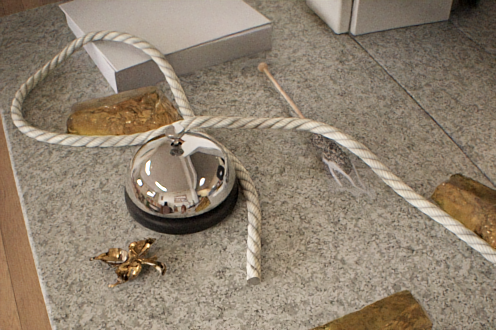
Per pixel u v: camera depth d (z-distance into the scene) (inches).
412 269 17.06
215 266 17.17
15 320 59.40
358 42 23.90
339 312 16.25
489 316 16.13
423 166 19.50
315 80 22.23
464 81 22.38
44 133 20.14
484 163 19.64
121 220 18.21
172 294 16.63
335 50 23.47
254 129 20.56
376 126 20.66
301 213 18.29
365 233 17.83
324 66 22.78
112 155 19.90
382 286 16.73
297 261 17.24
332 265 17.15
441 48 23.73
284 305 16.39
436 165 19.54
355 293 16.60
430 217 18.20
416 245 17.57
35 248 17.65
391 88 21.99
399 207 18.43
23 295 61.13
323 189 18.87
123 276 16.62
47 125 20.94
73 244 17.70
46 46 24.08
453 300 16.44
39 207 18.60
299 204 18.51
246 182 18.54
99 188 19.02
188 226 17.45
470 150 20.01
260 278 16.66
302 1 25.87
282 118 19.55
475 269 17.06
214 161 17.23
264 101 21.47
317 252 17.43
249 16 22.96
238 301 16.48
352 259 17.27
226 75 22.44
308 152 19.87
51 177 19.37
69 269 17.17
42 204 18.67
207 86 22.04
